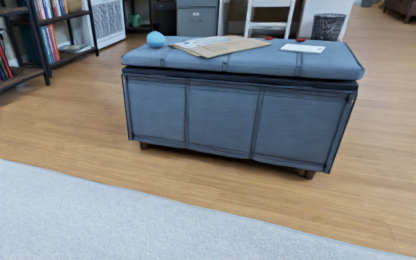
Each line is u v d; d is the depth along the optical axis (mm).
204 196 988
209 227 855
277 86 880
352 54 924
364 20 3943
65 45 2752
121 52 2940
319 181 1028
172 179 1079
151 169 1141
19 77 1877
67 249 815
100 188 1037
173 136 1134
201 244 807
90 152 1275
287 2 2601
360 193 964
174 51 1020
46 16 2146
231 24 3516
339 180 1028
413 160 1110
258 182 1039
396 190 968
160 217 901
